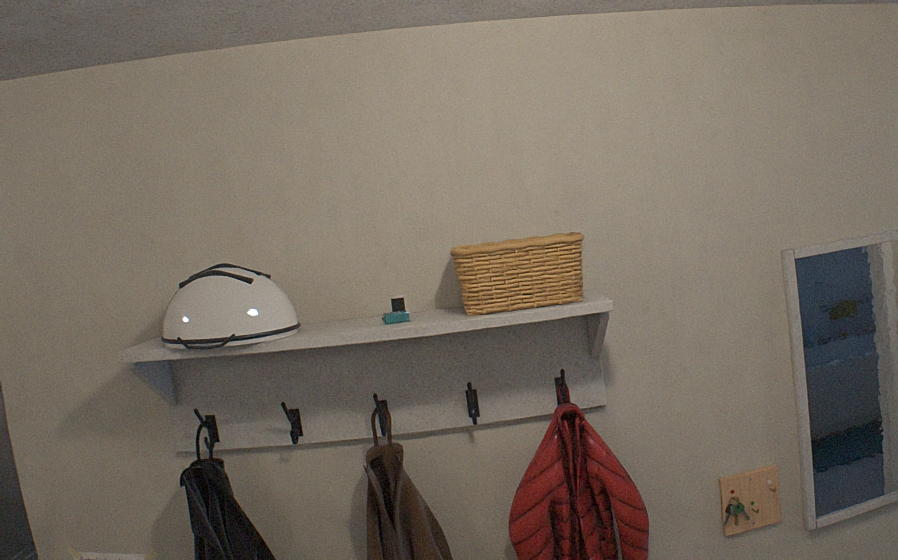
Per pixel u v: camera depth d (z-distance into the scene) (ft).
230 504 3.596
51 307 3.726
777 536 4.539
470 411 4.161
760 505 4.490
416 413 4.102
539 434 4.298
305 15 3.807
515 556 4.178
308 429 3.955
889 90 5.053
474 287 3.762
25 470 3.548
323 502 3.976
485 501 4.182
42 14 2.907
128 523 3.675
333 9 3.791
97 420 3.716
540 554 3.869
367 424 4.034
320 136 4.214
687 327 4.559
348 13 3.907
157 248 3.928
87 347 3.756
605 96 4.603
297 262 4.109
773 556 4.518
